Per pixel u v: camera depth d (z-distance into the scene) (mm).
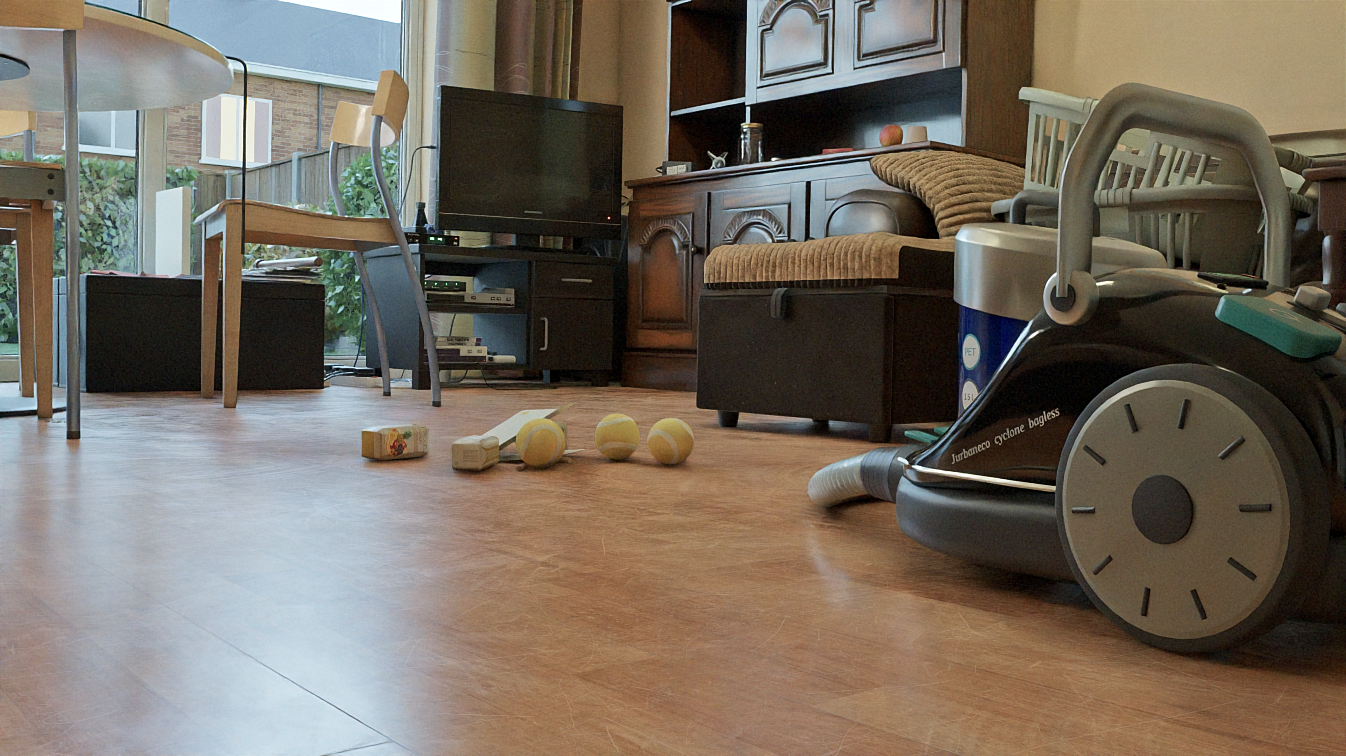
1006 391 856
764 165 3655
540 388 3888
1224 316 742
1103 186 2452
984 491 892
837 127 4052
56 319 3431
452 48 4352
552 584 888
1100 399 755
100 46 2292
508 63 4471
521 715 581
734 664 681
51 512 1161
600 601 835
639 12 4898
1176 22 3162
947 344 2202
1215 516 683
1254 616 667
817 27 3666
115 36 2212
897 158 2827
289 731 548
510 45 4463
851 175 3435
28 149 3071
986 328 2279
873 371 2110
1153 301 779
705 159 4369
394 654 685
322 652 685
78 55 2370
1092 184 802
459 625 757
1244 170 2260
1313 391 689
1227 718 591
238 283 2711
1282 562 653
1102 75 3332
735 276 2372
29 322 2803
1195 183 2297
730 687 636
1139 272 823
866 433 2358
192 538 1041
